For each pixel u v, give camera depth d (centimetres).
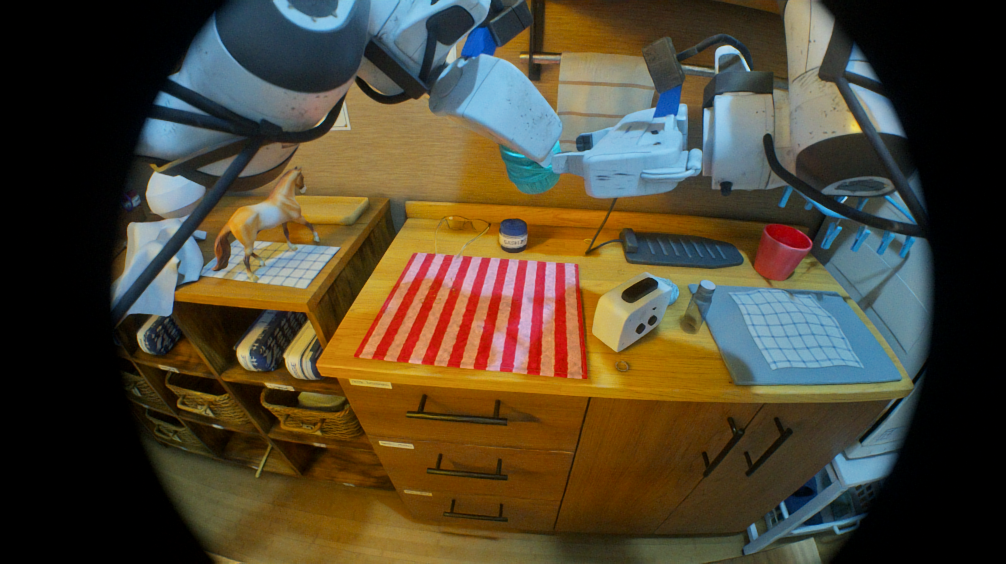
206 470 115.8
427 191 90.1
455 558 102.6
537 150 28.5
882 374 53.4
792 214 87.1
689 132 77.1
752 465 64.9
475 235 86.7
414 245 82.5
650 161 26.7
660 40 27.6
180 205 74.8
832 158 19.3
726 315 65.0
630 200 88.4
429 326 61.6
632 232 82.7
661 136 29.7
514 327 61.9
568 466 74.8
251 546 98.2
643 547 105.7
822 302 68.6
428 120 79.2
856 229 74.3
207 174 22.0
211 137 18.8
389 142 82.7
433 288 69.7
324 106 19.4
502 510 89.6
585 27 66.0
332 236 75.5
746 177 29.2
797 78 20.5
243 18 13.6
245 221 56.8
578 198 88.9
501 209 89.4
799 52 19.8
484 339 59.5
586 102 52.3
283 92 16.5
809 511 77.4
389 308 64.9
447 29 23.5
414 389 60.4
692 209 88.7
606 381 54.1
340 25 16.8
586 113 53.1
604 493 83.1
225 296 59.2
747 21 62.1
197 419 96.3
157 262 14.5
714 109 29.7
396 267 75.6
